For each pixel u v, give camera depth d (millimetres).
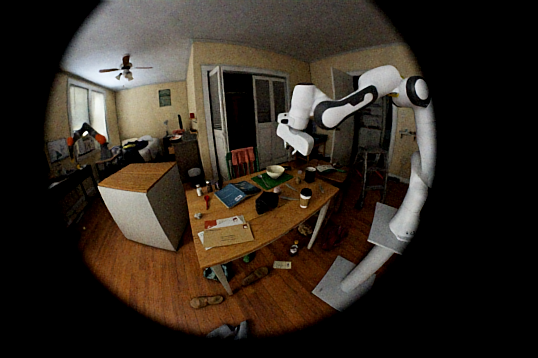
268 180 967
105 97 2448
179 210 1272
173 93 3986
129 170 1165
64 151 956
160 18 980
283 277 677
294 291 529
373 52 1307
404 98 202
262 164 2774
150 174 1080
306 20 1210
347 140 2145
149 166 1284
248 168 1486
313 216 1307
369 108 2698
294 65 2677
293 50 2307
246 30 1619
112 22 652
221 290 608
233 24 1437
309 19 1171
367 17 680
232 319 366
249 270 793
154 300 406
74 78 1087
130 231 917
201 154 2206
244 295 562
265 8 1077
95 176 1802
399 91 218
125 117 3385
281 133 601
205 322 328
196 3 899
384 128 2346
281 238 1103
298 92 420
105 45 950
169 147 2274
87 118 1711
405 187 1029
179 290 559
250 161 1438
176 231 1093
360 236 787
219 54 1952
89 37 616
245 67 2173
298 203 672
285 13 1138
